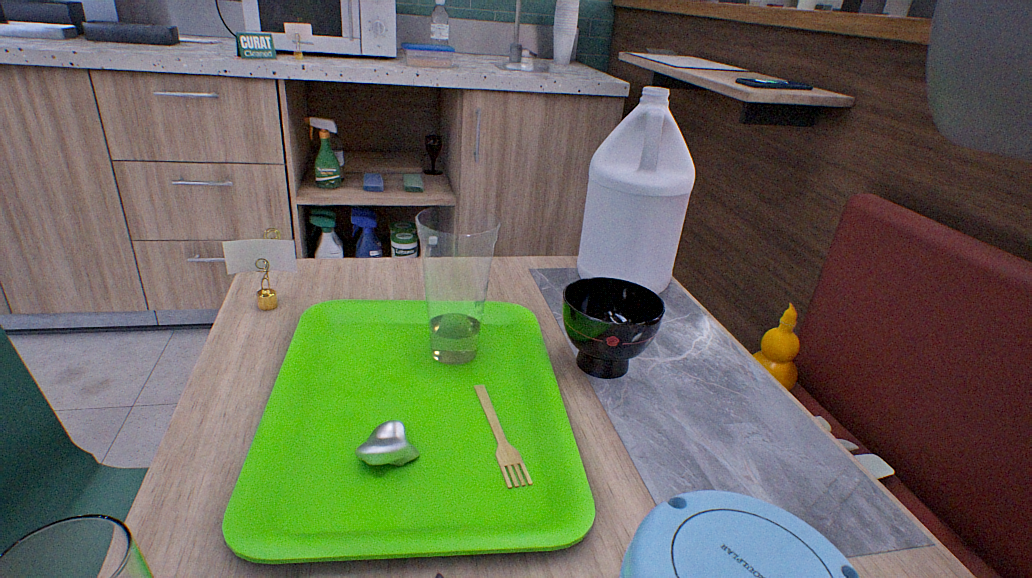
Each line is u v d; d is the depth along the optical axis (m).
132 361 1.914
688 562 0.217
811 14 1.312
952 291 0.947
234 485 0.524
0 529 0.747
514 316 0.803
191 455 0.551
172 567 0.448
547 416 0.616
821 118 1.320
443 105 2.311
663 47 2.025
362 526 0.491
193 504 0.502
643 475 0.575
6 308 1.895
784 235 1.452
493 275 0.949
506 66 2.140
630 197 0.833
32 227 1.796
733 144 1.647
